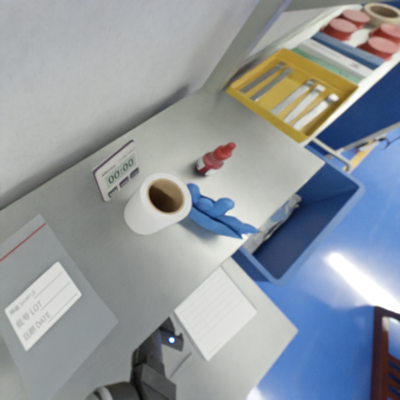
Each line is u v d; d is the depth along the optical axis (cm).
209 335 60.1
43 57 20.1
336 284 136.0
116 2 20.3
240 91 56.3
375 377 113.2
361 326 125.5
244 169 35.4
